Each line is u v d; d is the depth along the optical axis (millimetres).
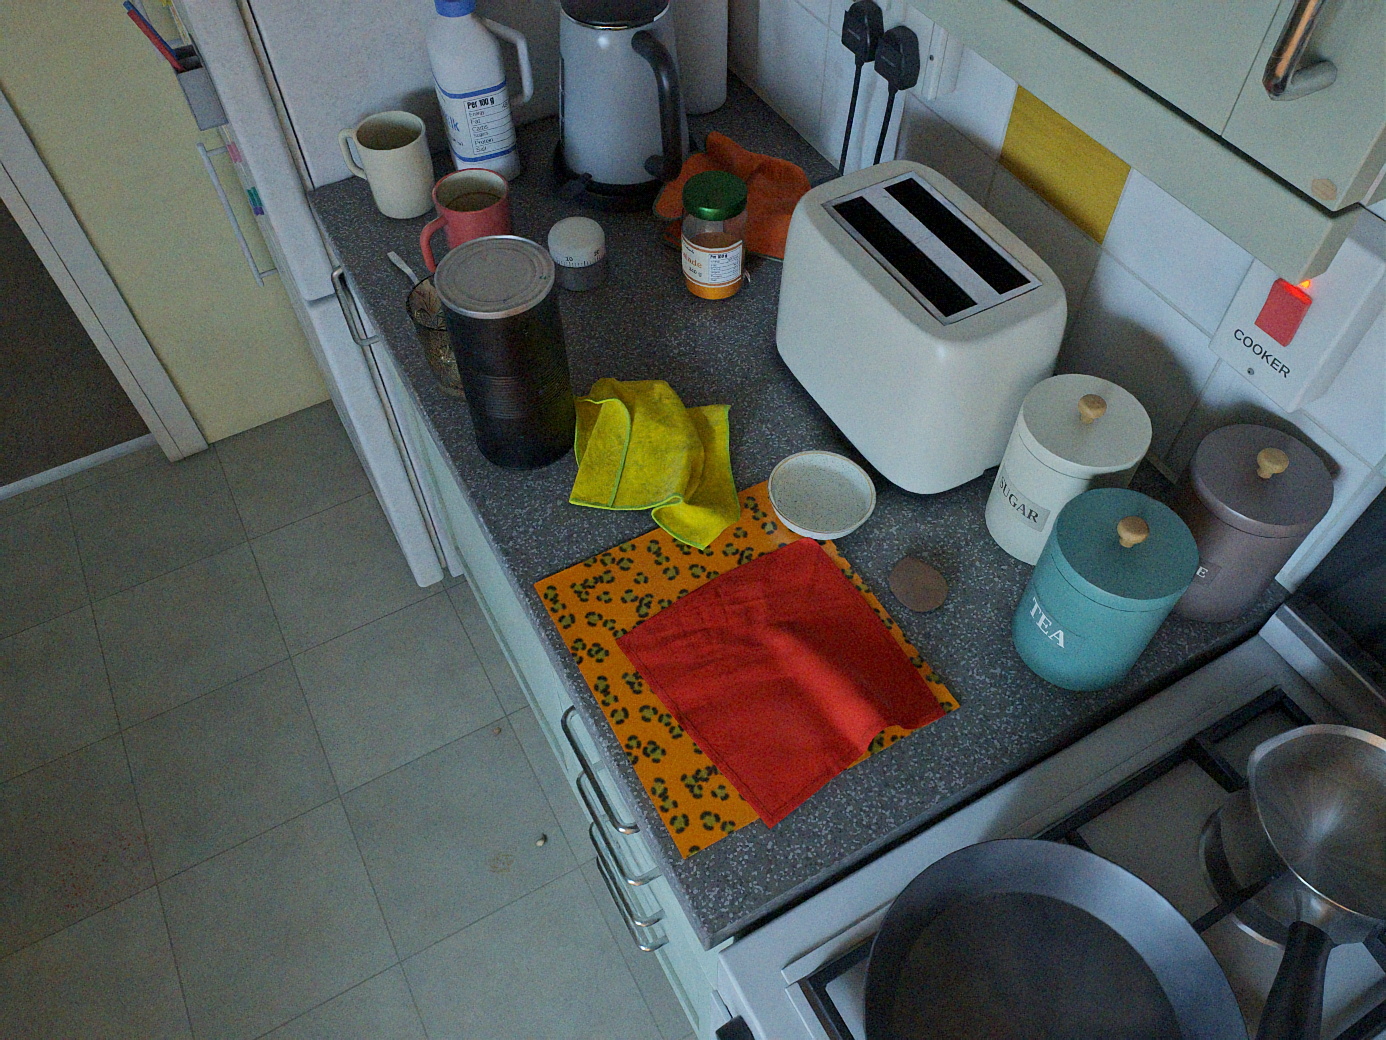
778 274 1164
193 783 1764
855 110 1207
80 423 2265
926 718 831
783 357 1056
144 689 1872
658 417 1006
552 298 869
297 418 2268
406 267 1159
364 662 1902
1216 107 434
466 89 1158
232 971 1581
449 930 1615
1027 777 831
